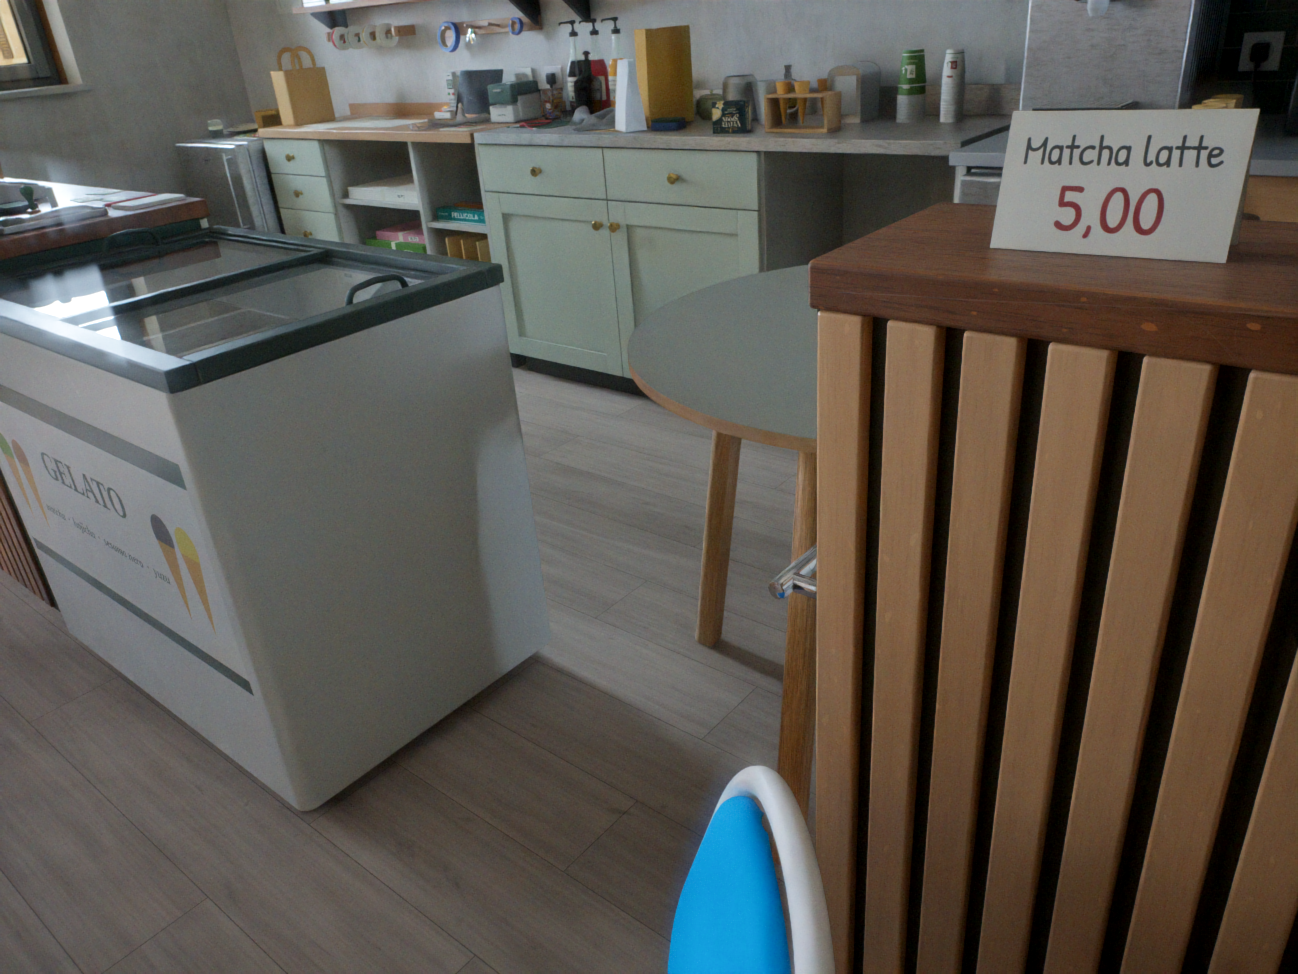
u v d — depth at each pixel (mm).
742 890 550
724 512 1892
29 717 2039
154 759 1887
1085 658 569
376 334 1531
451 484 1727
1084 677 574
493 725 1900
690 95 3073
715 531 1924
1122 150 514
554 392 3548
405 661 1740
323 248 1967
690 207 2896
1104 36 2095
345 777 1694
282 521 1477
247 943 1486
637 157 2949
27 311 1653
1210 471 483
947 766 653
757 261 2818
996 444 537
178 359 1330
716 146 2741
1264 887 538
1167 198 505
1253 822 528
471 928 1478
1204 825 547
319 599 1564
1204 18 2062
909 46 2780
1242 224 564
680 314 1682
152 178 4754
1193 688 519
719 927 556
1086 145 523
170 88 4722
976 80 2699
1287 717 493
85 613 2061
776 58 3057
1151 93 2081
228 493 1398
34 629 2352
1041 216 541
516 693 1984
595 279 3276
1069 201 532
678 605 2228
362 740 1705
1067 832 611
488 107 3722
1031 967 694
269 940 1487
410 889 1554
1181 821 555
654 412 3298
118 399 1435
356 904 1536
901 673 646
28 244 2018
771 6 2999
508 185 3355
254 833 1691
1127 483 499
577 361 3483
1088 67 2138
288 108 4149
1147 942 604
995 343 514
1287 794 509
